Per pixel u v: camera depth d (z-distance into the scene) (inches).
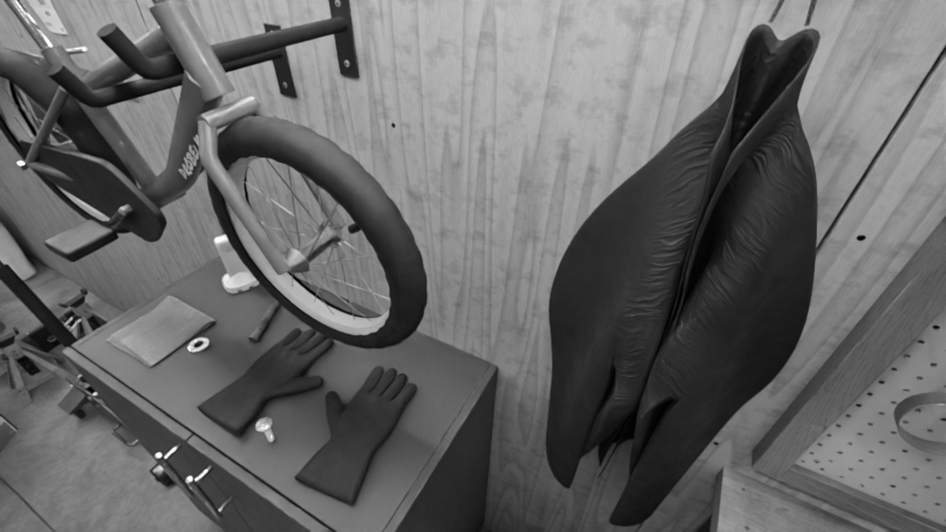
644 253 21.98
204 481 39.94
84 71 44.78
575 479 42.41
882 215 18.96
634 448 26.30
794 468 27.25
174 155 23.18
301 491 29.86
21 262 97.16
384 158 31.38
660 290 21.13
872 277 20.45
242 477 30.61
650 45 19.67
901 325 19.75
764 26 16.13
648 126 21.59
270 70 32.08
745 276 19.18
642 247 22.23
